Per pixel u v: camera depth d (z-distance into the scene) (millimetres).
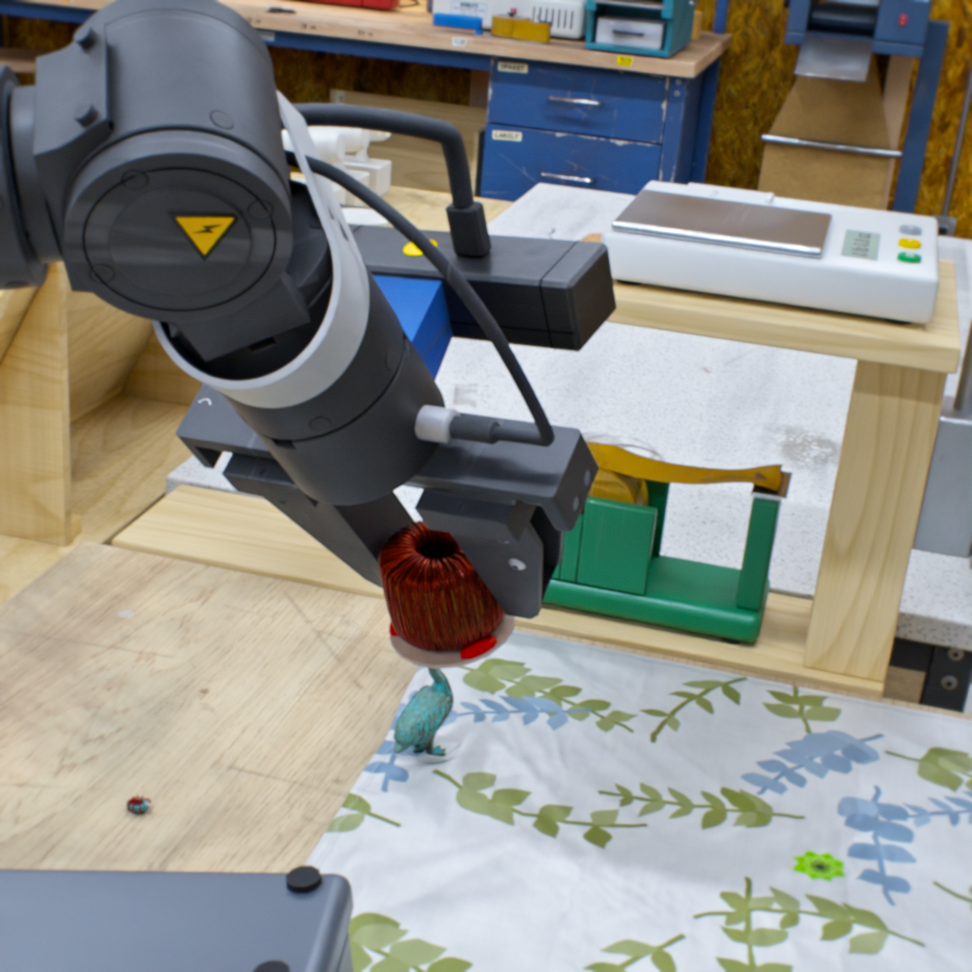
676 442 1569
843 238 1063
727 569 1230
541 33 3817
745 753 1027
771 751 1032
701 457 1535
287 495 529
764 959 834
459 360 1762
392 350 462
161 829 901
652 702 1080
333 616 1163
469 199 501
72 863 866
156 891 678
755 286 1008
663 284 1025
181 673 1068
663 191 1164
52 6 4141
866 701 1105
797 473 1515
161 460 1522
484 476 479
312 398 448
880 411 1062
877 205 4464
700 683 1110
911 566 1331
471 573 543
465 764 983
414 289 511
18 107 388
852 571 1109
